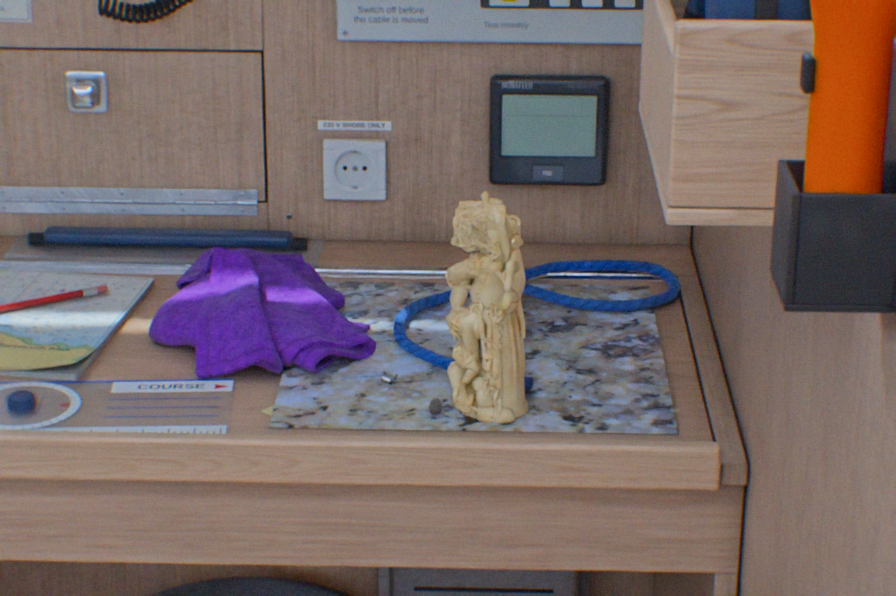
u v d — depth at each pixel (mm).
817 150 932
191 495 1503
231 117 1879
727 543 1506
